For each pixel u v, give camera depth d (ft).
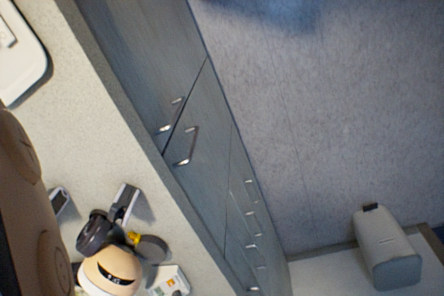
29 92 0.992
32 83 0.926
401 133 4.071
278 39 3.485
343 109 3.954
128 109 1.082
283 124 4.211
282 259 5.145
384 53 3.415
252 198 3.691
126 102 1.080
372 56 3.458
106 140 1.091
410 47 3.323
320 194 4.980
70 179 1.252
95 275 1.152
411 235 5.123
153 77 1.566
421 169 4.427
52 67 0.923
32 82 0.922
